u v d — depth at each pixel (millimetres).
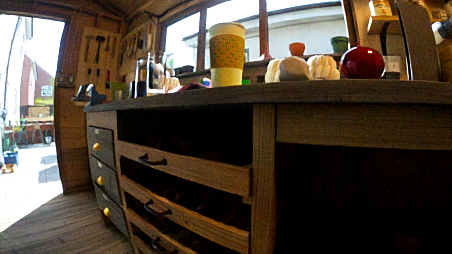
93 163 905
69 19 1205
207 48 3452
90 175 1621
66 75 1301
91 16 1470
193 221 434
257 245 347
